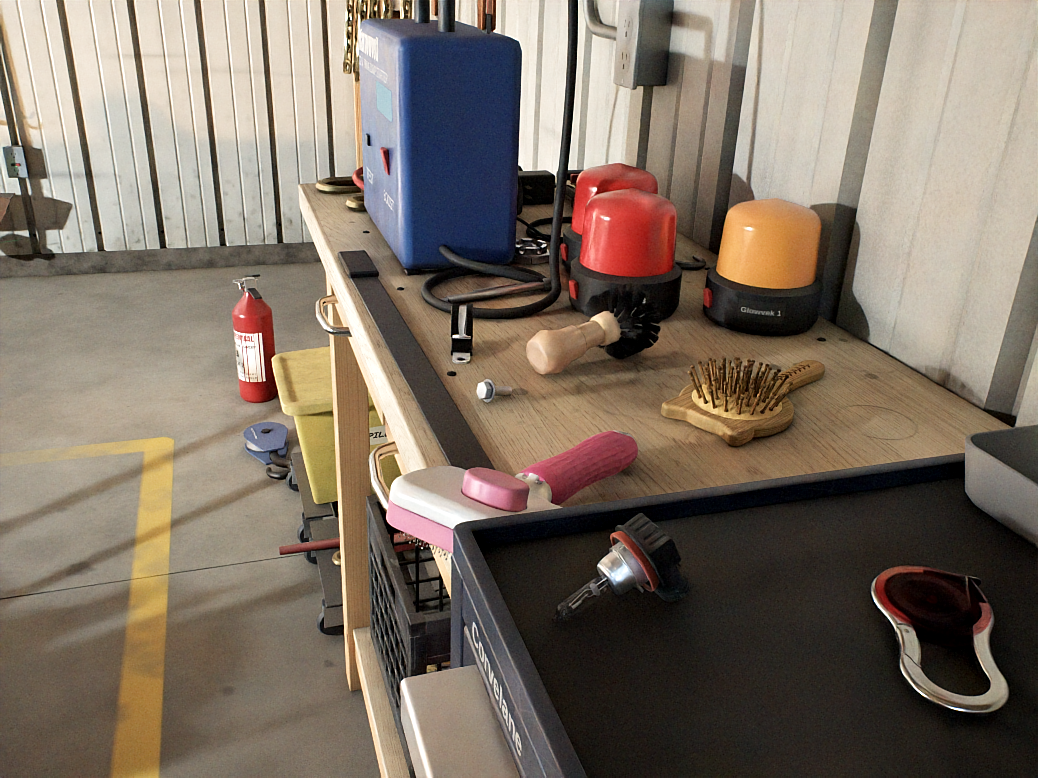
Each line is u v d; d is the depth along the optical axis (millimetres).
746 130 1037
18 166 3467
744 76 1056
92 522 2147
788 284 859
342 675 1722
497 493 498
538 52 1665
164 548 2064
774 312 860
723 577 424
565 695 353
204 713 1627
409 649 1238
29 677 1694
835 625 397
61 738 1569
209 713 1628
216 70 3578
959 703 348
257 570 2002
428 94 920
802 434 691
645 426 693
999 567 441
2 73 3393
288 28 3595
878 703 356
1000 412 746
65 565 1997
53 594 1908
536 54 1668
